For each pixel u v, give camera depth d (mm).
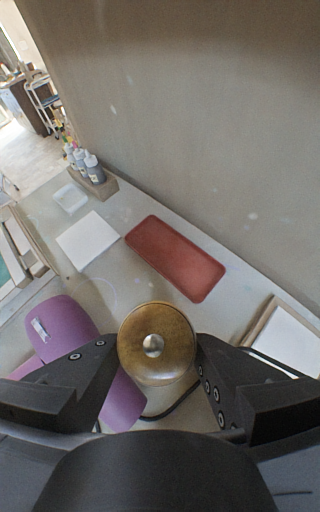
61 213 354
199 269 266
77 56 178
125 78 170
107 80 189
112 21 113
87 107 268
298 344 190
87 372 69
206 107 140
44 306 184
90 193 373
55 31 158
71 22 136
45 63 230
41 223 348
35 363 176
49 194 389
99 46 147
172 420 185
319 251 157
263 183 157
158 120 192
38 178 1685
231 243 270
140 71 150
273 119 108
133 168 323
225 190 201
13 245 296
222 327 228
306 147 105
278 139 117
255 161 147
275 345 194
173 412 189
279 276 235
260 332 208
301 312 224
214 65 104
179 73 128
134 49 130
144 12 94
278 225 178
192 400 193
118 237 301
